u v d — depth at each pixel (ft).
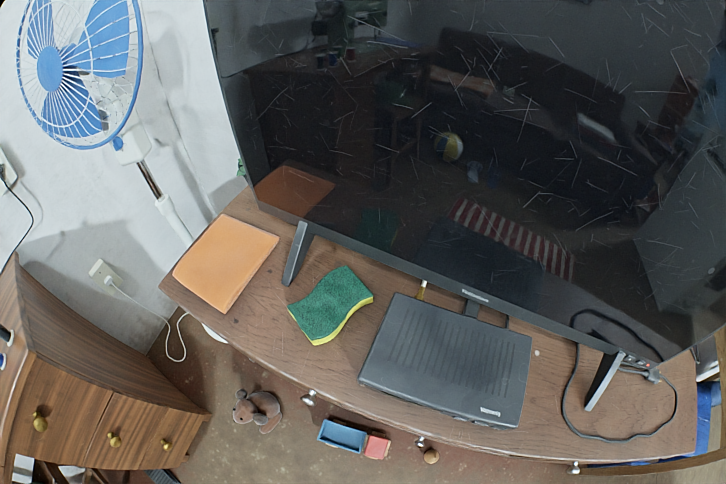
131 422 1.155
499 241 0.773
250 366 2.817
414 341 1.000
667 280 0.479
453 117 0.571
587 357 1.026
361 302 1.189
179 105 2.091
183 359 2.732
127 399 1.147
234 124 0.944
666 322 0.555
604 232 0.545
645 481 1.284
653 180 0.372
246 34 0.597
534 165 0.549
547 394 0.935
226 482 1.860
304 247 1.291
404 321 1.053
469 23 0.387
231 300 1.189
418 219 0.878
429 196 0.786
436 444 2.330
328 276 1.232
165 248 2.790
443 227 0.850
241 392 2.132
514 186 0.619
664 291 0.505
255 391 2.542
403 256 1.065
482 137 0.571
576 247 0.630
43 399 0.459
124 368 1.547
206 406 2.415
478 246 0.833
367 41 0.511
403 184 0.801
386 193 0.861
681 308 0.481
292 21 0.526
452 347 0.983
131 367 1.721
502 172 0.610
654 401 0.765
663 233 0.421
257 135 0.934
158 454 1.404
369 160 0.792
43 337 0.658
